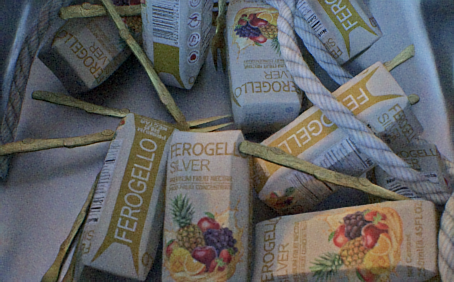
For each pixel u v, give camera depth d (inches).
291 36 12.51
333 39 14.45
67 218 13.62
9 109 13.80
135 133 12.48
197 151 11.65
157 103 15.29
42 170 14.23
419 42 16.39
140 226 11.63
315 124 12.02
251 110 13.76
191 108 15.24
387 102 11.27
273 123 14.33
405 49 16.32
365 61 16.17
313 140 11.91
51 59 14.24
